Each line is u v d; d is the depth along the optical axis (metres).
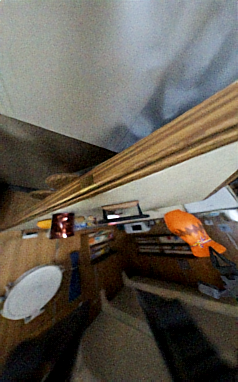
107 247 1.714
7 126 0.565
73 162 0.951
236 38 0.089
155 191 0.252
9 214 1.085
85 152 0.844
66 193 0.233
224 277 0.244
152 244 2.039
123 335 1.067
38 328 0.856
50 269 1.110
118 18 0.073
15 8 0.065
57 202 0.253
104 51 0.086
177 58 0.095
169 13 0.074
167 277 1.852
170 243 1.931
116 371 0.815
